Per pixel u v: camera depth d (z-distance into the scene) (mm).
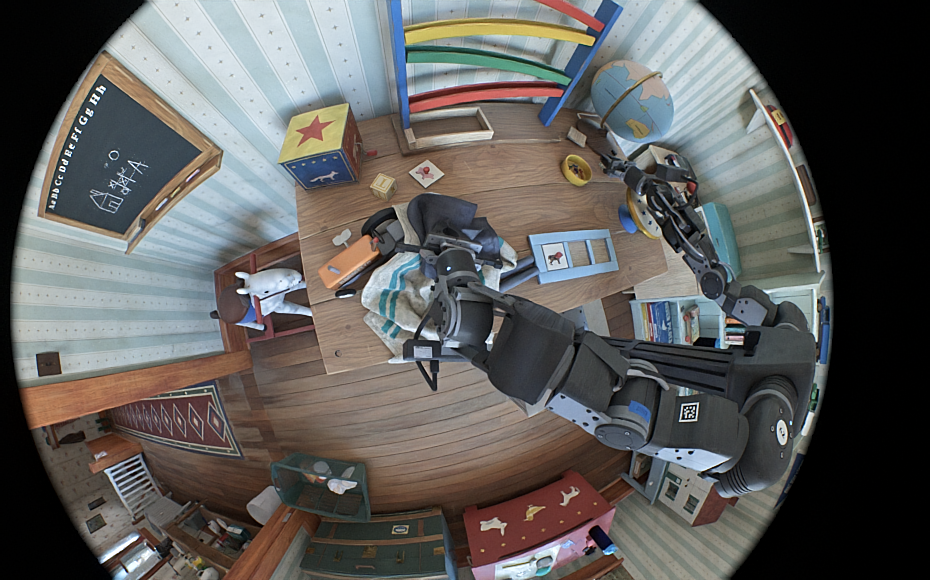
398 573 627
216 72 161
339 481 1115
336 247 466
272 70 234
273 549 604
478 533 886
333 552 770
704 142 354
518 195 467
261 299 628
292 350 1197
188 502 1108
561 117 478
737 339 370
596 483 1141
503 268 411
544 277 447
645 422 126
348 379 1189
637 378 155
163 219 436
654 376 142
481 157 471
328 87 342
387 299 435
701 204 565
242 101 270
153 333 535
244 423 1180
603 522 630
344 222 467
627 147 680
